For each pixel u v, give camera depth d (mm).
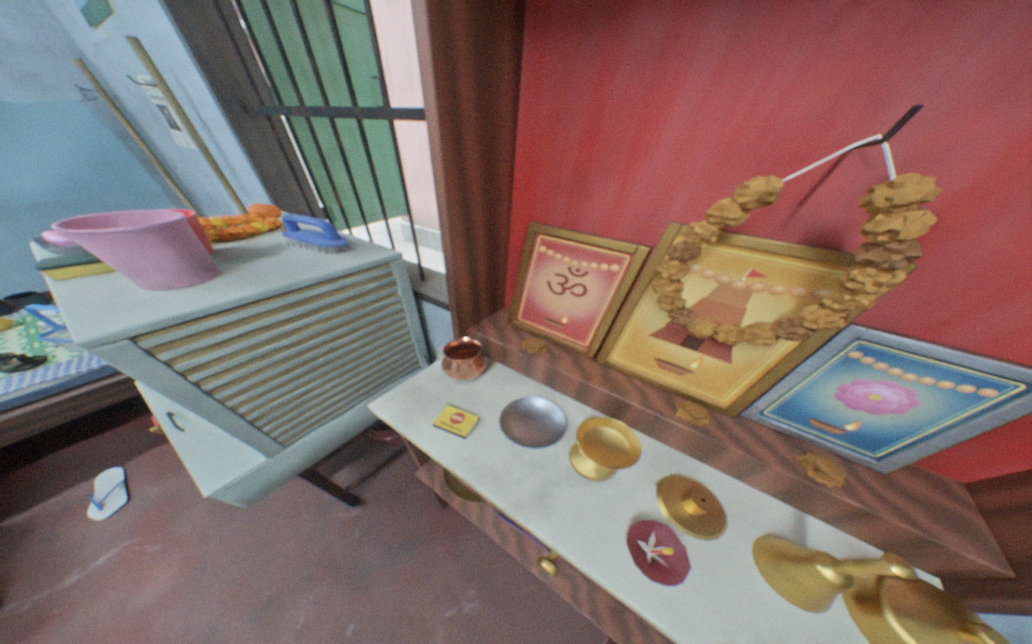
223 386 494
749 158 256
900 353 268
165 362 418
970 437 264
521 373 498
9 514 986
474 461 366
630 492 343
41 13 1035
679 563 275
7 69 1039
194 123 937
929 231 224
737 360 339
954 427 269
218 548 936
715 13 219
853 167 226
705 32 227
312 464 764
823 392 316
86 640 760
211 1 670
